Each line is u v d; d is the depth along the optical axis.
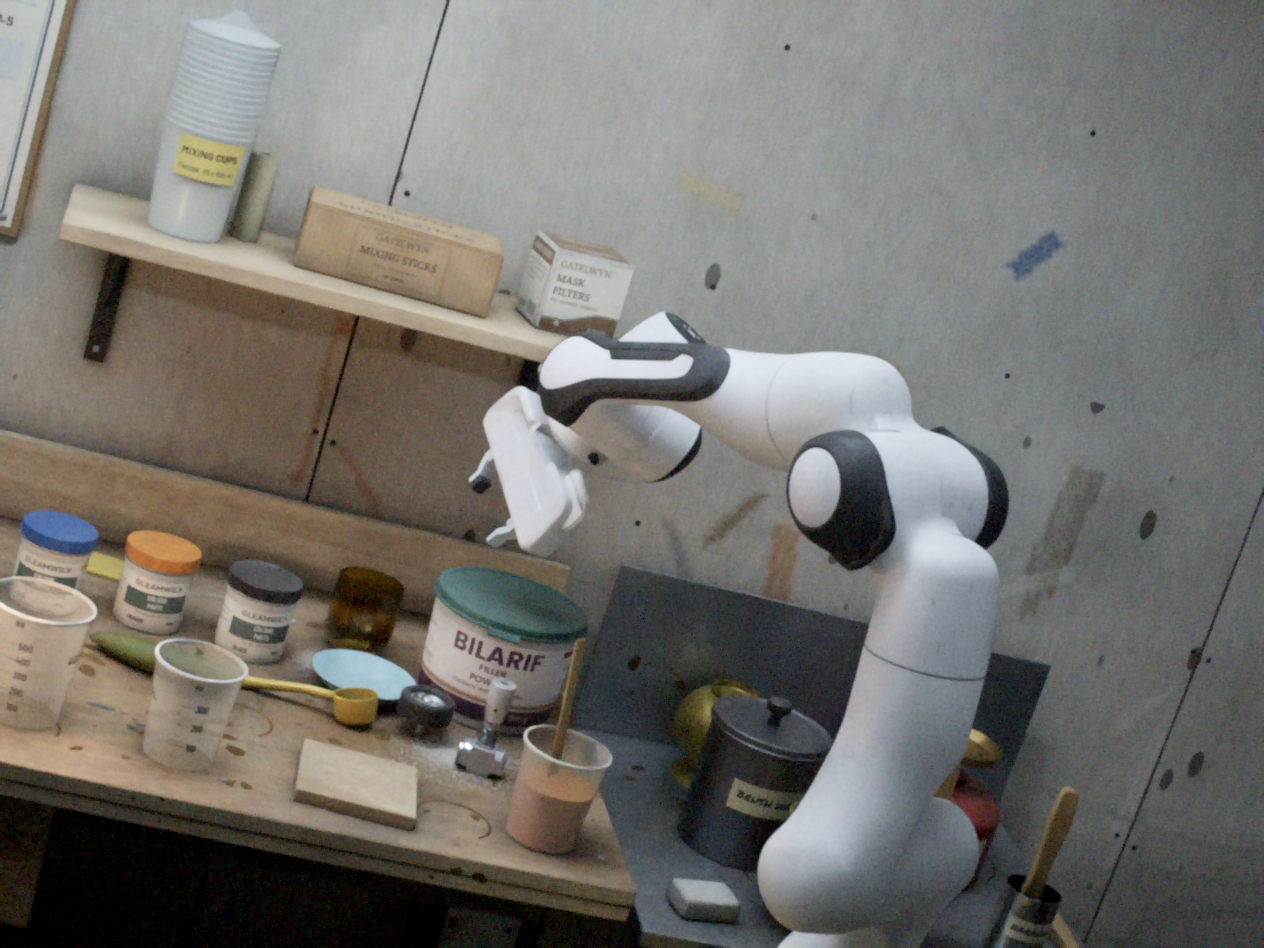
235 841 2.128
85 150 2.568
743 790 2.563
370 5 2.574
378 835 2.162
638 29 2.636
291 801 2.173
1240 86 2.787
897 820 1.935
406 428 2.740
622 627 2.823
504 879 2.188
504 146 2.653
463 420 2.750
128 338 2.646
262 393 2.695
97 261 2.611
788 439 2.082
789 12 2.660
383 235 2.499
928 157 2.746
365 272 2.509
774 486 2.847
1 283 2.599
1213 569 2.995
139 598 2.436
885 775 1.938
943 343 2.826
